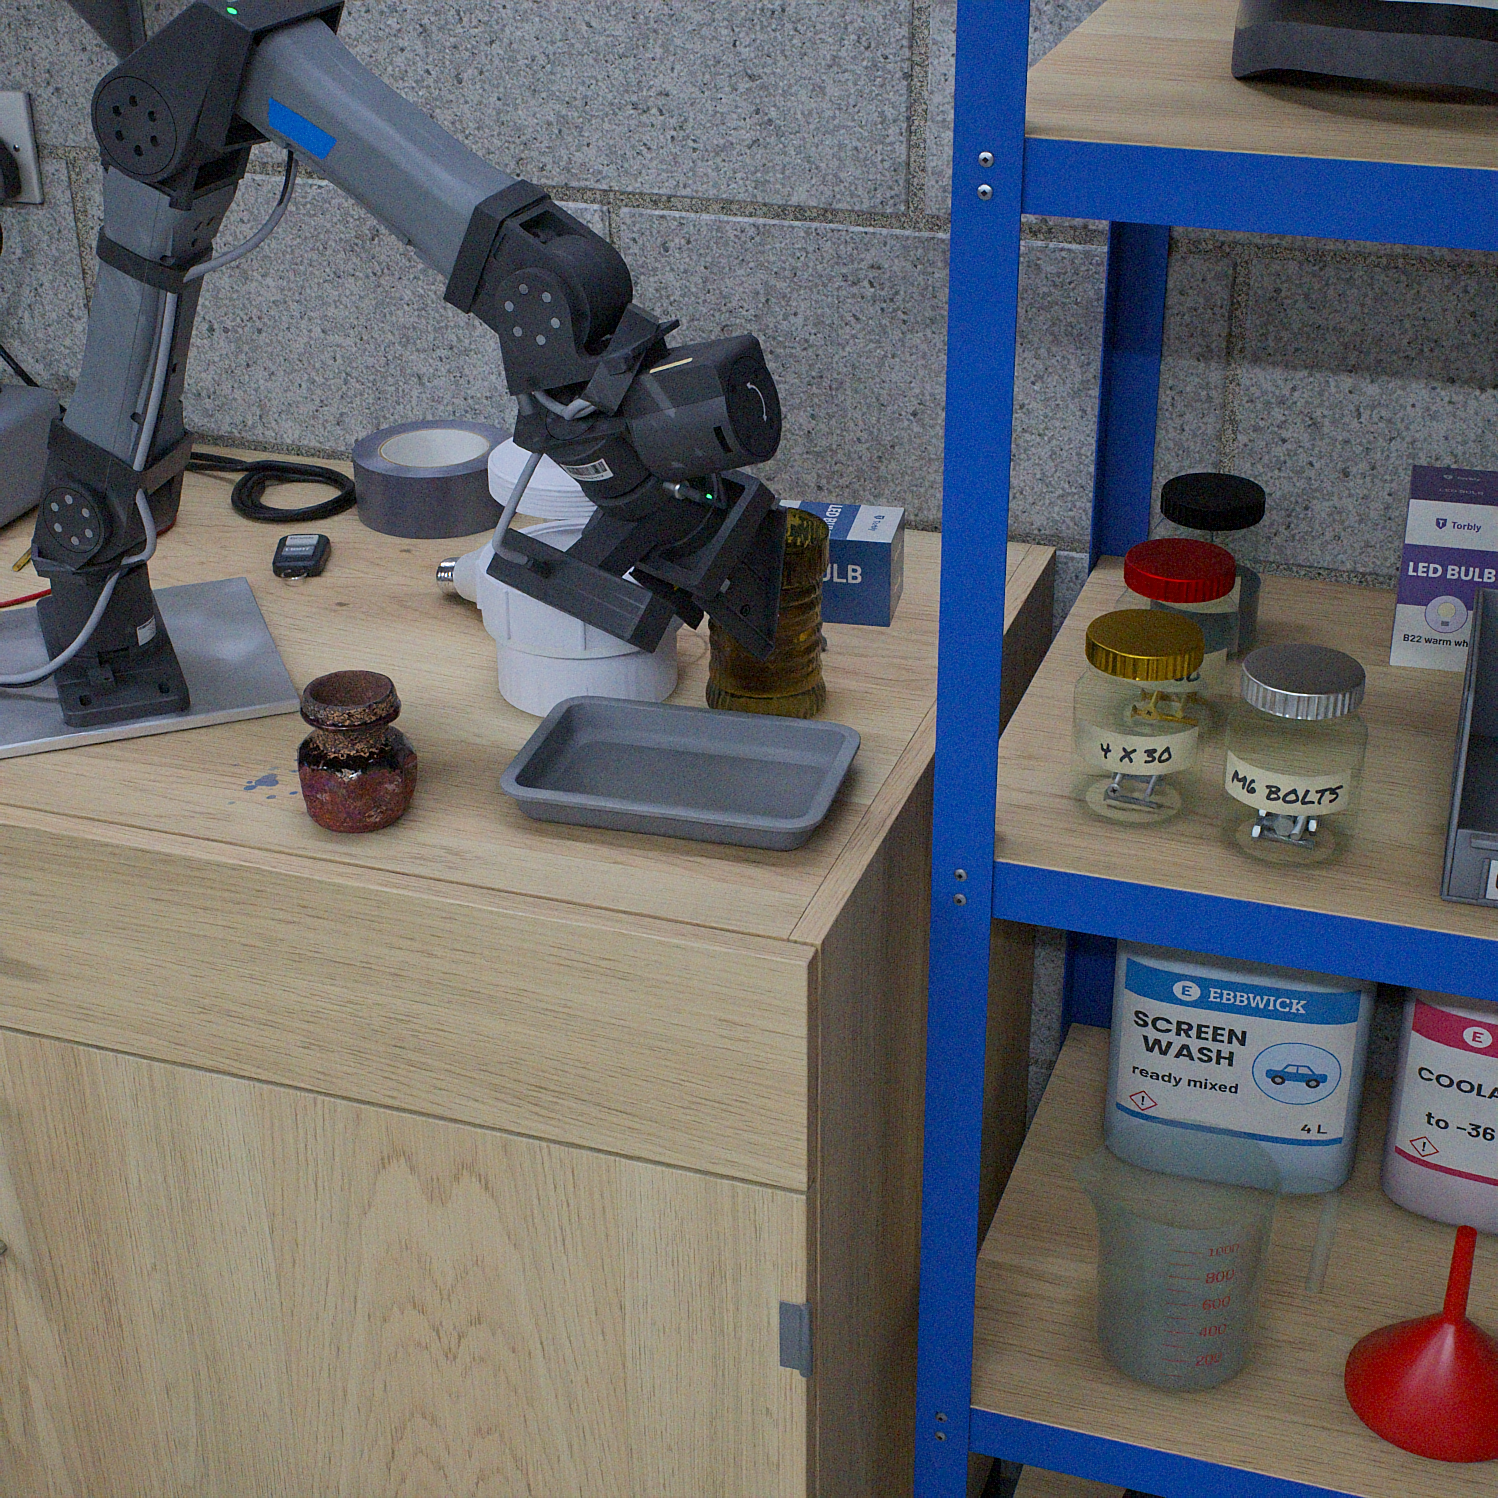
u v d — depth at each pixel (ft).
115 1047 4.751
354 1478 5.092
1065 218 5.343
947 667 4.252
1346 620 5.310
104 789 4.676
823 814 4.396
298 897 4.419
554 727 4.723
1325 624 5.293
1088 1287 5.343
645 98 5.536
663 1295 4.564
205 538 5.791
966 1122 4.683
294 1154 4.720
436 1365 4.855
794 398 5.750
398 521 5.765
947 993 4.562
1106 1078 6.042
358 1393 4.969
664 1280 4.546
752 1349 4.550
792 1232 4.388
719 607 4.610
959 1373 4.976
